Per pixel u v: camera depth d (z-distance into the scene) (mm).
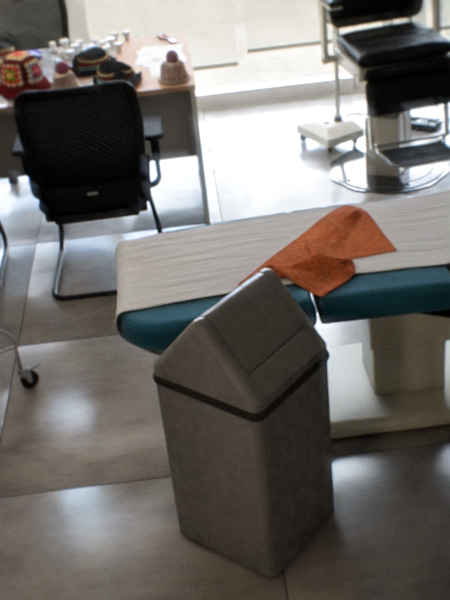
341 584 2845
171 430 2822
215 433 2695
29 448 3517
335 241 3252
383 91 4666
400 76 4670
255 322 2632
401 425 3357
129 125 4014
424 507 3077
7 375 3925
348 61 4799
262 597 2833
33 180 4356
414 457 3280
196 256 3325
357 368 3616
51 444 3524
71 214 4222
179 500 2975
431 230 3294
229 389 2564
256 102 6271
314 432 2824
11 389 3840
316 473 2904
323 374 2774
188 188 5277
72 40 5983
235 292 2647
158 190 5292
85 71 4652
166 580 2923
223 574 2921
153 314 3069
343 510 3100
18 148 4207
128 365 3903
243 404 2557
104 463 3407
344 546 2970
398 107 4711
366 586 2830
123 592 2899
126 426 3571
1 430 3622
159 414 3613
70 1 5739
